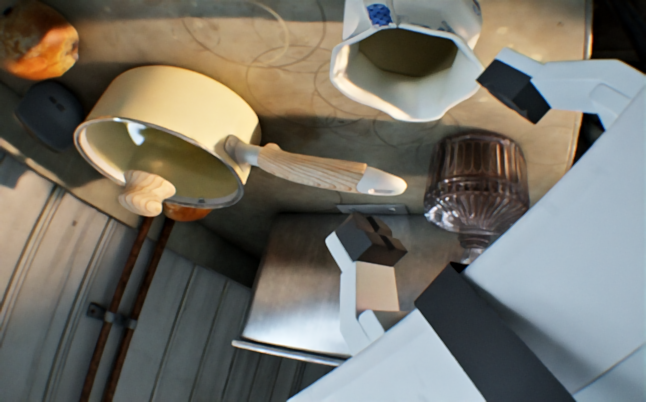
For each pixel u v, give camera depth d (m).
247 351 0.982
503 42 0.252
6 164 0.459
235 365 0.926
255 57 0.328
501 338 0.066
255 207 0.660
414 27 0.162
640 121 0.058
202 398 0.817
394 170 0.461
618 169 0.061
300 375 1.220
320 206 0.602
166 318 0.741
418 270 0.509
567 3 0.202
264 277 0.597
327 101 0.368
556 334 0.062
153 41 0.326
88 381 0.521
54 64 0.316
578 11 0.204
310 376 1.210
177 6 0.281
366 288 0.118
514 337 0.064
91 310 0.575
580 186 0.066
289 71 0.338
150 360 0.694
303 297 0.554
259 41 0.309
